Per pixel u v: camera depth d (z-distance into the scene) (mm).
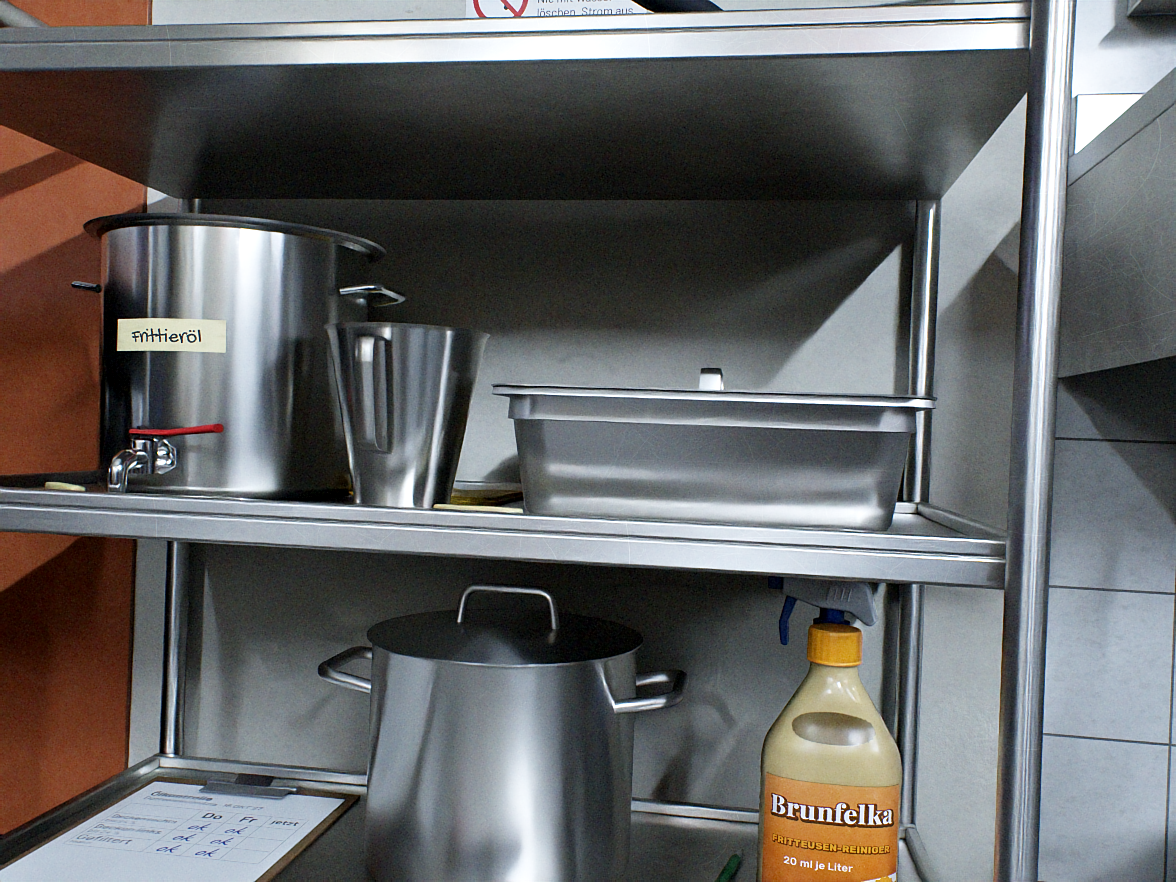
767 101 728
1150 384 1013
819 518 722
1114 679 1020
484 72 691
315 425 865
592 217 1100
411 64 684
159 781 1072
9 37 730
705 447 728
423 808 821
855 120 764
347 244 888
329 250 871
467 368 769
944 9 629
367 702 1144
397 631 893
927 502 1012
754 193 1000
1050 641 1029
